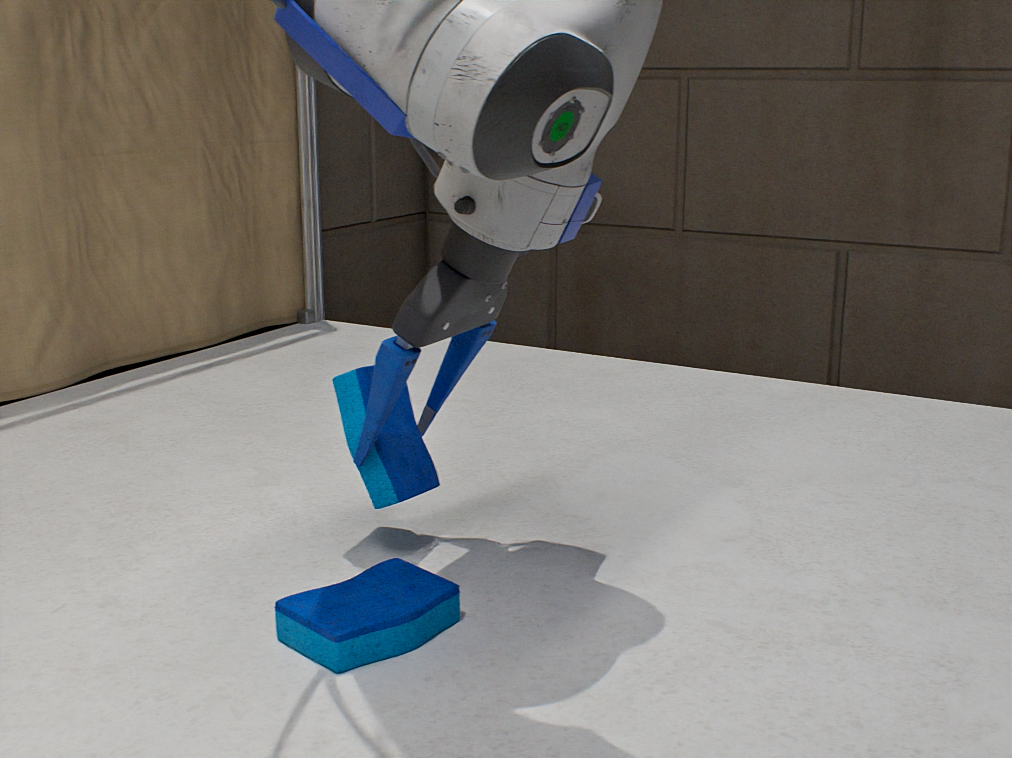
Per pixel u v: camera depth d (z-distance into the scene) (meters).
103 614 0.765
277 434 1.147
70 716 0.643
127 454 1.087
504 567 0.838
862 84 1.573
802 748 0.613
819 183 1.632
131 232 1.396
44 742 0.618
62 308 1.306
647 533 0.900
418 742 0.619
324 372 1.383
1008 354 1.554
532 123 0.604
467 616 0.763
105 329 1.386
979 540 0.884
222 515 0.937
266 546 0.876
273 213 1.607
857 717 0.642
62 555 0.859
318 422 1.186
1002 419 1.193
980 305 1.558
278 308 1.640
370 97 0.633
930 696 0.663
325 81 0.665
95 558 0.854
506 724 0.636
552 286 1.890
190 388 1.314
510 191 0.706
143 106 1.385
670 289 1.781
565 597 0.790
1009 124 1.492
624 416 1.205
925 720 0.638
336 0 0.621
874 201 1.599
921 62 1.530
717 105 1.682
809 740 0.620
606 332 1.853
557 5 0.619
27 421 1.190
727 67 1.662
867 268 1.624
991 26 1.478
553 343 1.912
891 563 0.843
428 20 0.603
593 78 0.623
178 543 0.881
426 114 0.615
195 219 1.470
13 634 0.738
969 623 0.751
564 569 0.835
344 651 0.687
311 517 0.933
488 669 0.695
